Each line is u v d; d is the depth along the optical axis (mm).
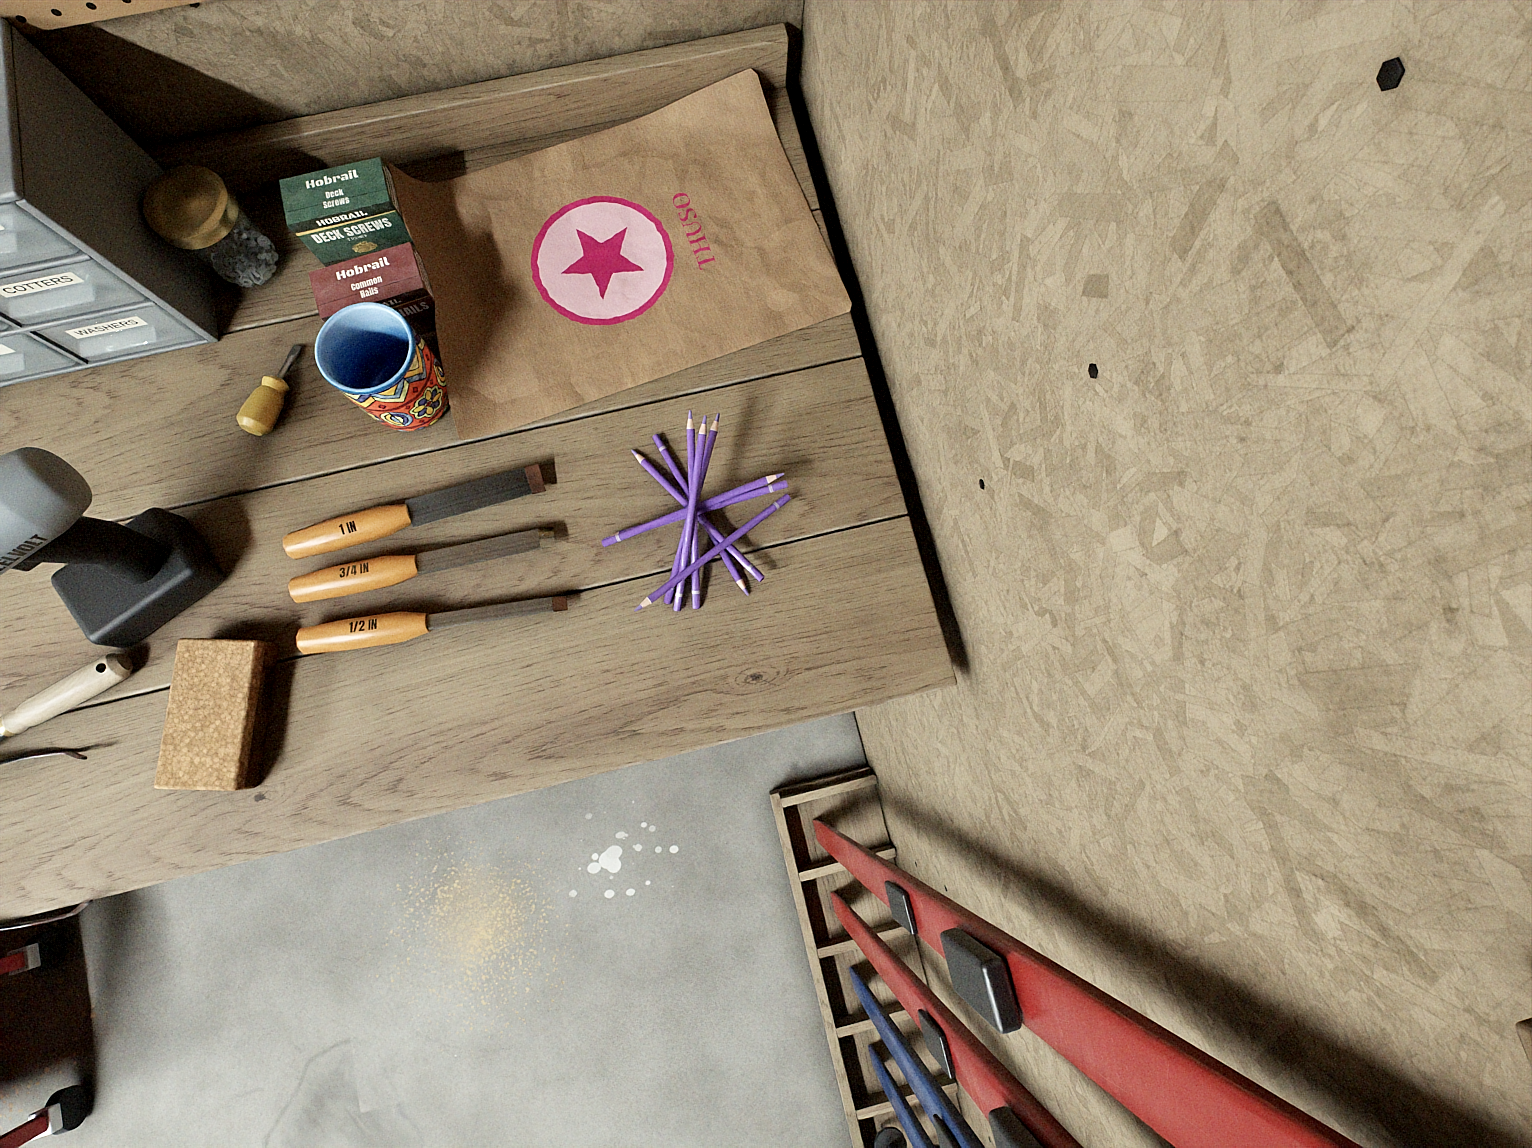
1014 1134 581
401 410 709
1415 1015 293
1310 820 325
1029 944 765
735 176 816
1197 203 306
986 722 734
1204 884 419
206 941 1505
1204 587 359
